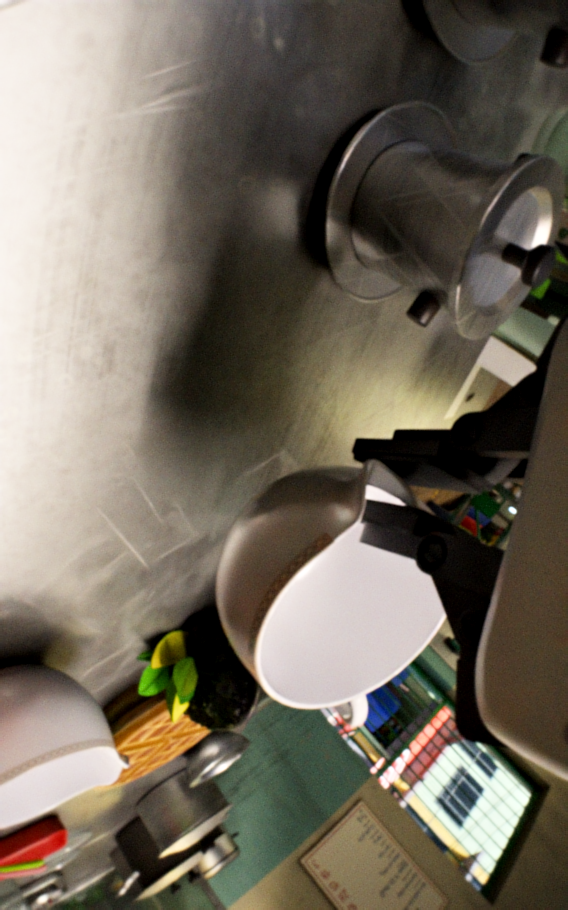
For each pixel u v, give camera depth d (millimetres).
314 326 213
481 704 73
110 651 276
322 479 148
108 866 921
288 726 2479
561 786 2634
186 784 641
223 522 269
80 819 500
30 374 135
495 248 147
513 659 71
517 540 79
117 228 124
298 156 147
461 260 134
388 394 306
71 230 116
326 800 2160
